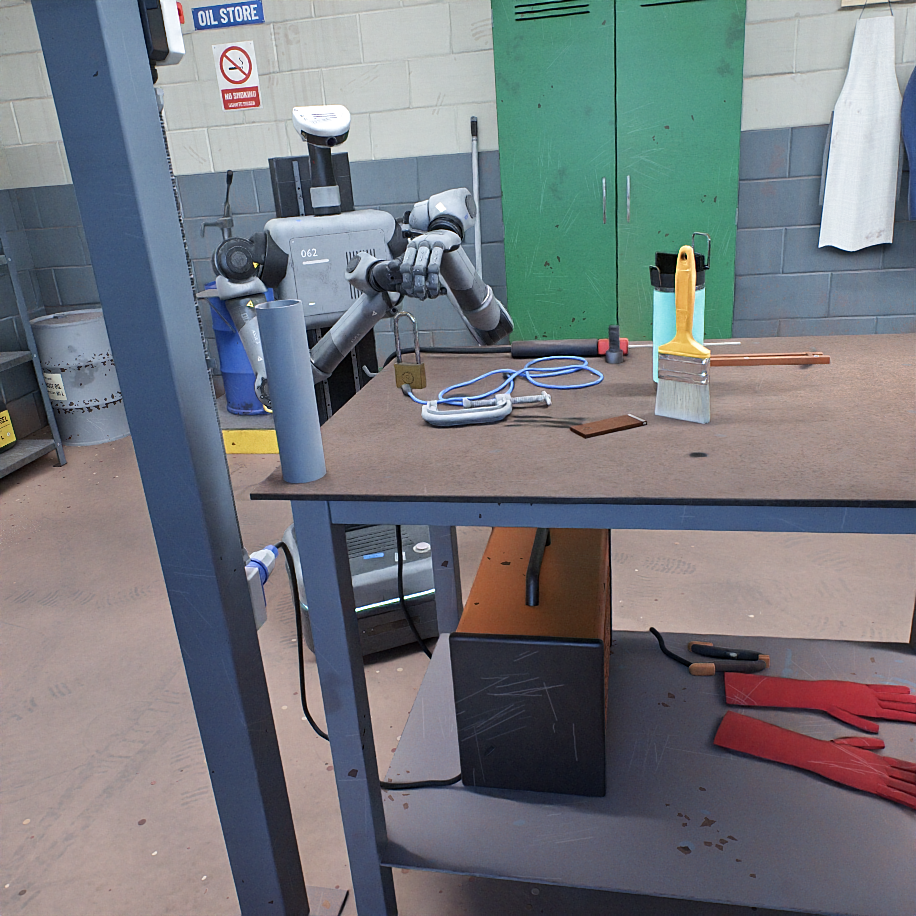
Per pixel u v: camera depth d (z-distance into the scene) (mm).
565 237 3225
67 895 1478
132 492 3333
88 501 3276
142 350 979
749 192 3458
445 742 1482
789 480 913
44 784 1755
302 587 2018
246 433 3634
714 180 3046
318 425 1017
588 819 1289
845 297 3533
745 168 3428
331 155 1942
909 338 1449
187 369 1011
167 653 2197
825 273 3516
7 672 2169
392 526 2254
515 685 1267
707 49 2898
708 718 1489
